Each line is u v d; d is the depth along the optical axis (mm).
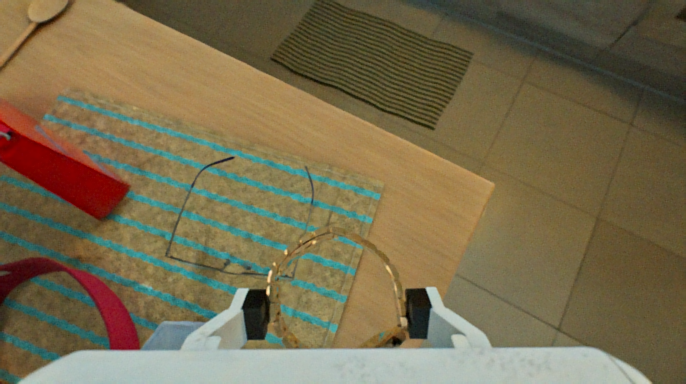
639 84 1470
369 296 355
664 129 1404
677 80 1380
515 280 1223
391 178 398
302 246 169
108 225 385
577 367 112
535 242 1267
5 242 382
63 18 498
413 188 393
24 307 358
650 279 1210
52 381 108
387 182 396
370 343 164
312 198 354
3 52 480
